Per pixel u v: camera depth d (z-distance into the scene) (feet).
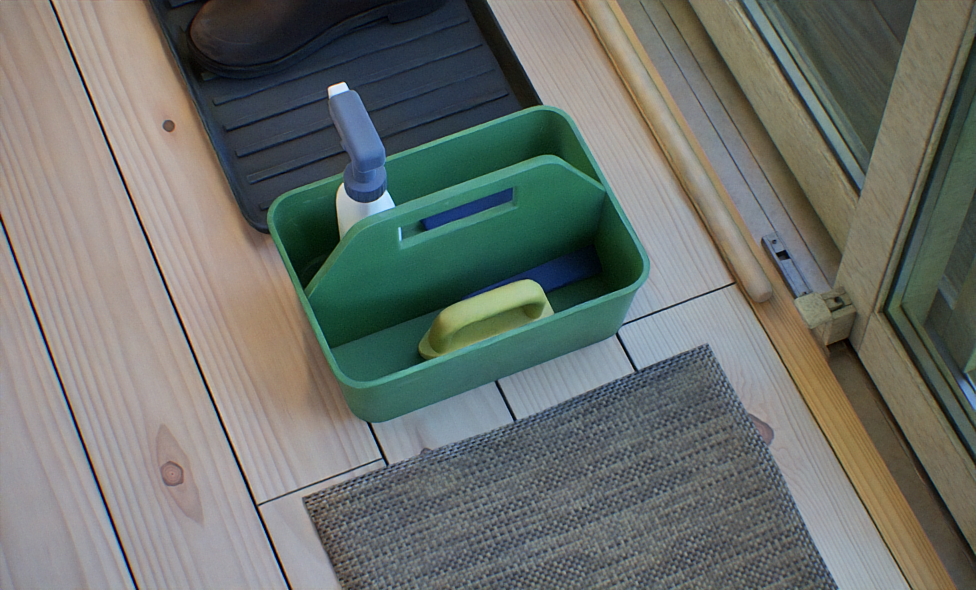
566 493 6.625
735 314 6.974
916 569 6.511
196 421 6.753
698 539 6.548
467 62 7.479
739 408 6.784
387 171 6.850
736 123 7.346
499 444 6.711
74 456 6.685
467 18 7.564
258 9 7.339
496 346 6.552
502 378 6.843
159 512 6.588
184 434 6.729
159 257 7.068
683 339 6.924
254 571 6.489
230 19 7.326
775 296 7.010
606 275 6.989
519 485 6.637
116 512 6.587
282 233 6.814
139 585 6.461
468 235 6.624
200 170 7.249
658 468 6.672
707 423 6.755
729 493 6.629
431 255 6.633
